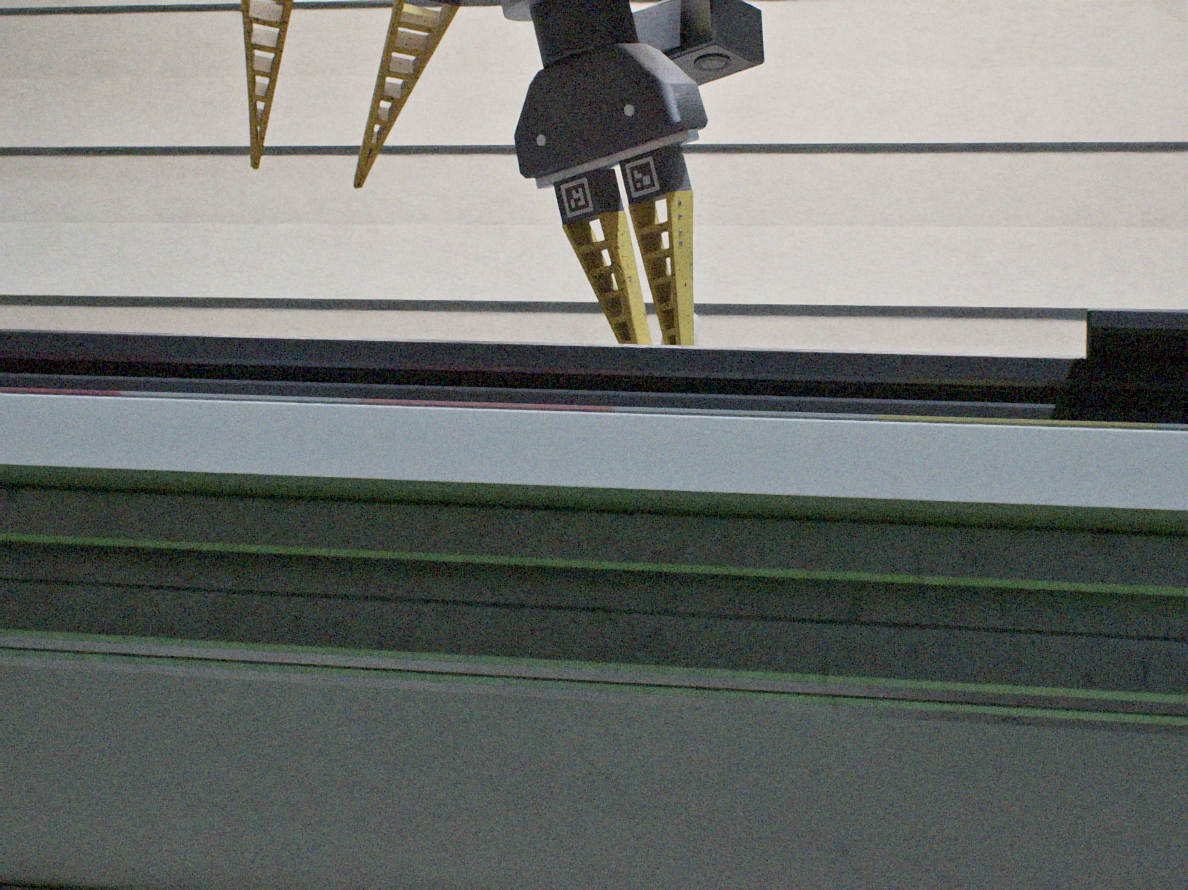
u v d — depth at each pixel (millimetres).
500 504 500
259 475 502
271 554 507
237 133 1971
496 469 491
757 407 498
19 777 1033
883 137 1835
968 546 475
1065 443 469
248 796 1018
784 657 474
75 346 537
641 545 489
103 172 1992
